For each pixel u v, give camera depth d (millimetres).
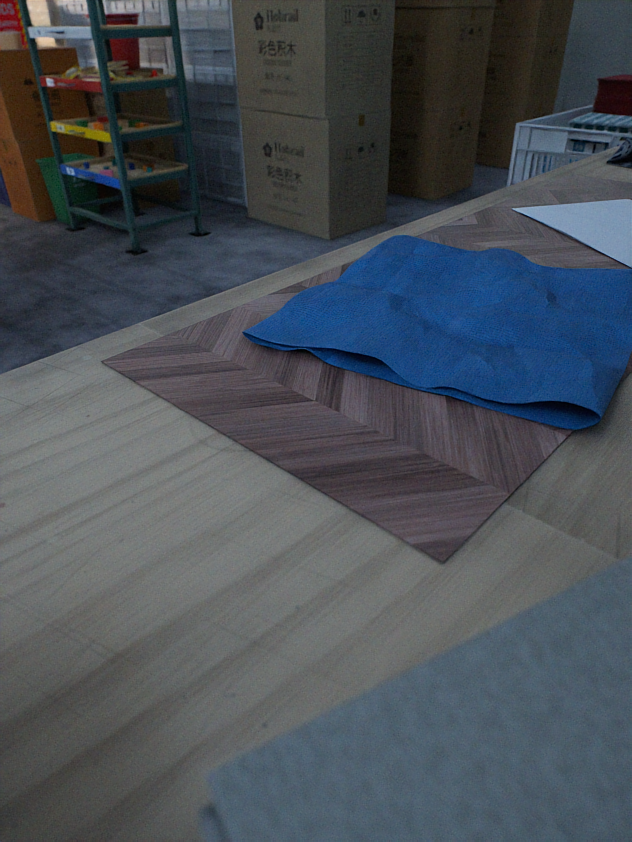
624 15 4986
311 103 2826
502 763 129
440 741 133
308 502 319
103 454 356
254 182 3348
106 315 2364
